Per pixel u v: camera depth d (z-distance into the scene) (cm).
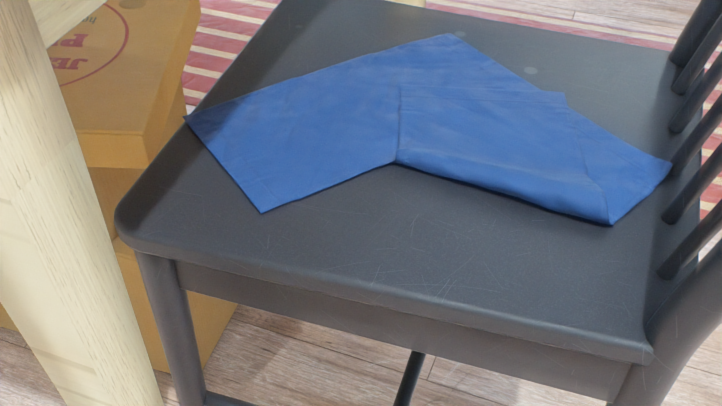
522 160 53.1
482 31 65.8
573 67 62.0
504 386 96.5
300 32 65.7
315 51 63.6
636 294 45.2
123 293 39.8
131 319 41.7
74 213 33.0
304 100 58.4
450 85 59.8
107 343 40.0
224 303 99.5
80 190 32.9
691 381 97.1
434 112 57.0
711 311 38.4
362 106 57.9
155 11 76.7
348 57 63.0
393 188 51.7
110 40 72.9
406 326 49.7
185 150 54.5
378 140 55.0
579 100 58.8
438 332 49.0
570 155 53.5
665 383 44.5
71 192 32.3
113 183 75.3
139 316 87.7
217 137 55.2
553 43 64.5
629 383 46.1
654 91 59.6
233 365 98.7
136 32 73.9
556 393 95.8
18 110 27.5
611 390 47.8
